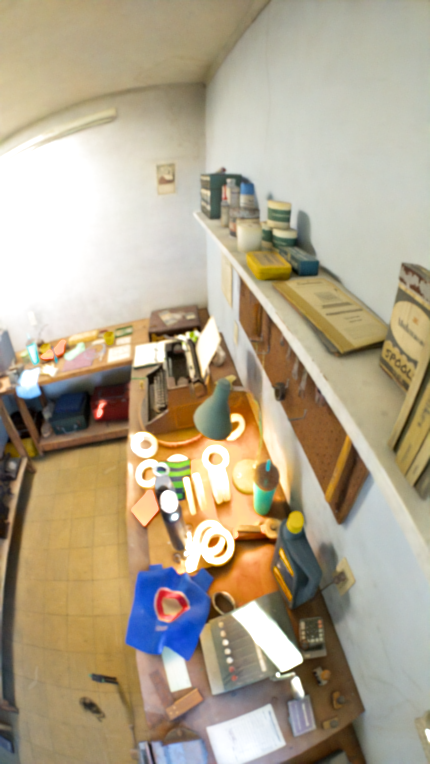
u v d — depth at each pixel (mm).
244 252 660
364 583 531
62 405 2126
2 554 1179
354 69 309
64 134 1262
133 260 2040
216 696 532
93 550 1586
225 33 734
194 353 1256
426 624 307
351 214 463
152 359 1653
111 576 1479
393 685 357
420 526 167
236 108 973
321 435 678
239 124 978
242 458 1179
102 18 415
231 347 1711
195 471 1118
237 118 987
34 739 445
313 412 711
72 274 1895
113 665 1061
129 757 645
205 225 956
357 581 562
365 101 322
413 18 125
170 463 1113
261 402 1236
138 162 1647
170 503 744
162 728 437
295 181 649
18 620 1030
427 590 323
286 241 632
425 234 297
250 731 450
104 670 1022
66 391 2408
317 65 402
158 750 327
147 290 2215
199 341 1292
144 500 987
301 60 448
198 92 1479
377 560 485
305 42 402
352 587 585
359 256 468
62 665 948
